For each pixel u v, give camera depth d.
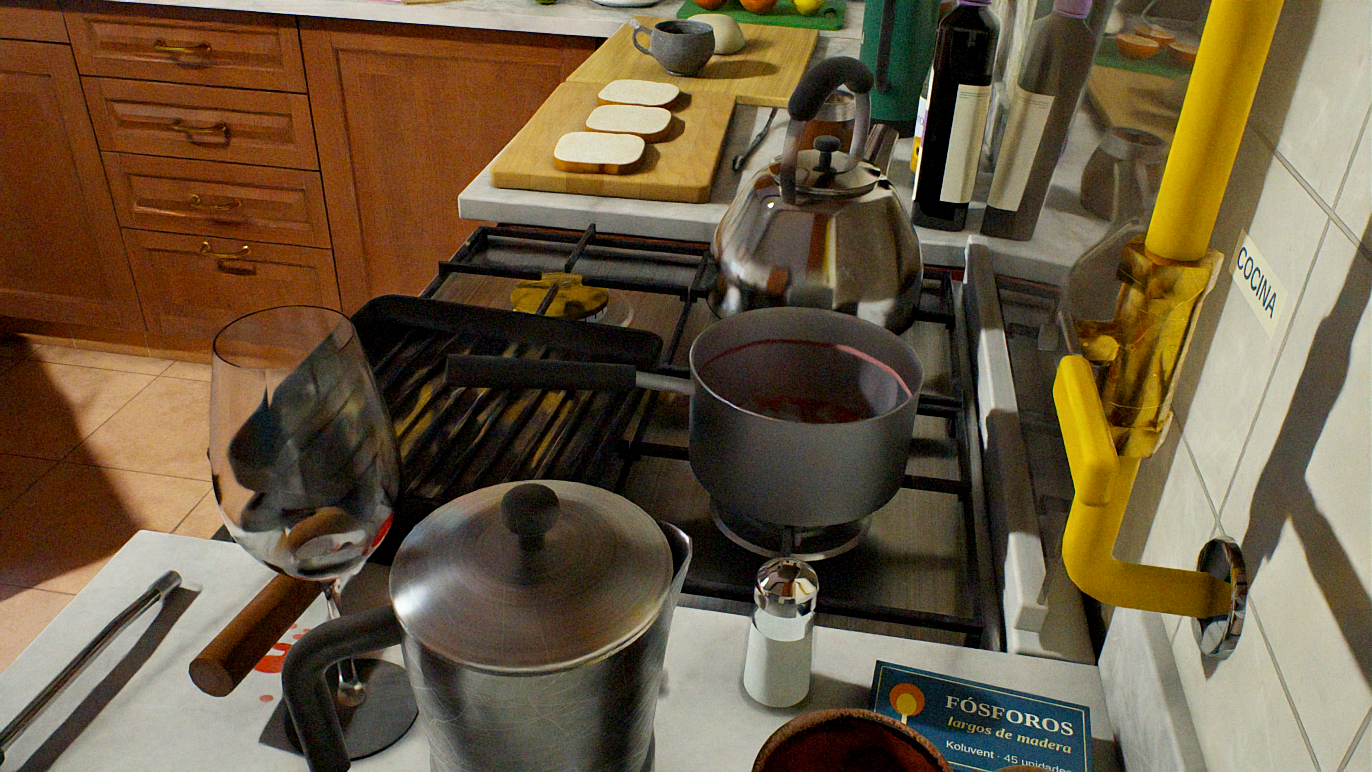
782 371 0.825
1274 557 0.426
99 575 0.653
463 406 0.816
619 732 0.387
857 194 0.899
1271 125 0.480
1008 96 1.329
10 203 2.385
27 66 2.200
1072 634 0.652
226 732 0.555
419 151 2.151
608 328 0.885
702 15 1.672
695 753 0.553
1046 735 0.544
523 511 0.368
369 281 2.337
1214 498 0.497
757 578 0.549
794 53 1.695
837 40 1.841
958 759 0.529
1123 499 0.448
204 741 0.550
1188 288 0.388
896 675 0.575
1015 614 0.634
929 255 1.131
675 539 0.416
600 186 1.192
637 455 0.796
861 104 0.952
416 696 0.389
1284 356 0.438
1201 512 0.511
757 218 0.909
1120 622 0.579
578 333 0.893
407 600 0.370
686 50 1.517
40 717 0.560
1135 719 0.535
